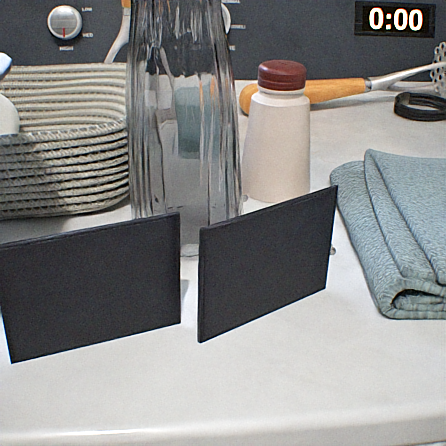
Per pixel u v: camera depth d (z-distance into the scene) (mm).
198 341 364
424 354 358
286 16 775
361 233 447
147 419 310
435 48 790
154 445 307
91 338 356
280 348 361
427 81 817
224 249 343
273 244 365
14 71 586
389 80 742
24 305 328
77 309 343
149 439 305
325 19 782
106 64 604
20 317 330
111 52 651
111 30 755
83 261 331
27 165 447
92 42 756
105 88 608
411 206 451
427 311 384
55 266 326
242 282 362
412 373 343
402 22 792
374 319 387
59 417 308
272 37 780
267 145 508
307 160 525
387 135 681
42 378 333
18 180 454
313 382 336
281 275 381
